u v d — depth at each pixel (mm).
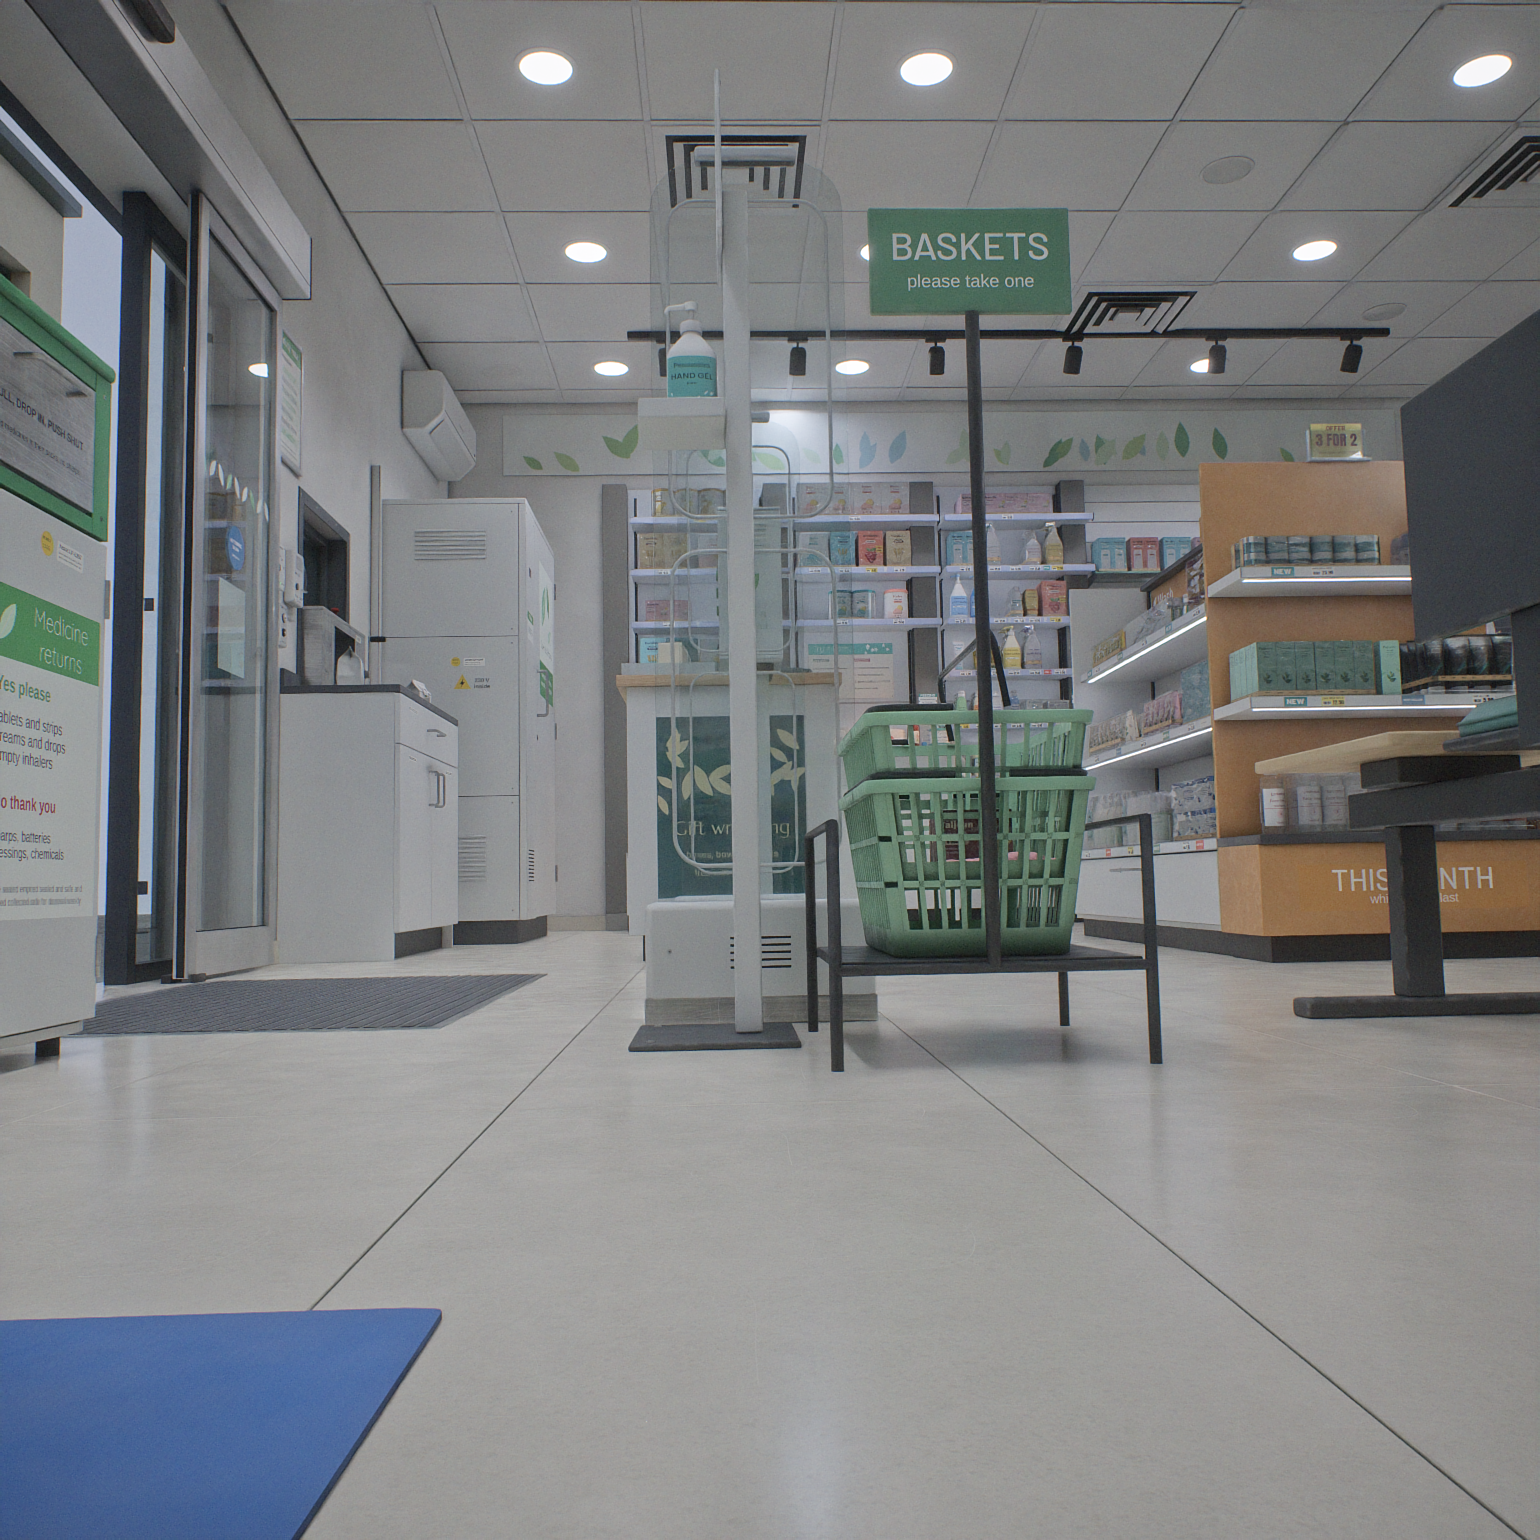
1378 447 7373
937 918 2023
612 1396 586
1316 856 3375
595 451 7215
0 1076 1686
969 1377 600
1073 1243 817
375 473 5578
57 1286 769
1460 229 5481
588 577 7158
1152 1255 788
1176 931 4141
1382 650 3465
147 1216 933
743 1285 745
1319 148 4847
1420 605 1739
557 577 7152
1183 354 6737
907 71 4327
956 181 5027
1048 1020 2106
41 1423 544
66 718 1873
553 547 7166
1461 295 6111
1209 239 5525
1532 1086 1373
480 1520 473
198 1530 449
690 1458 521
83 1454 513
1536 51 4299
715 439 2043
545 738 6126
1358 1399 567
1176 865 4004
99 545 1982
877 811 1659
